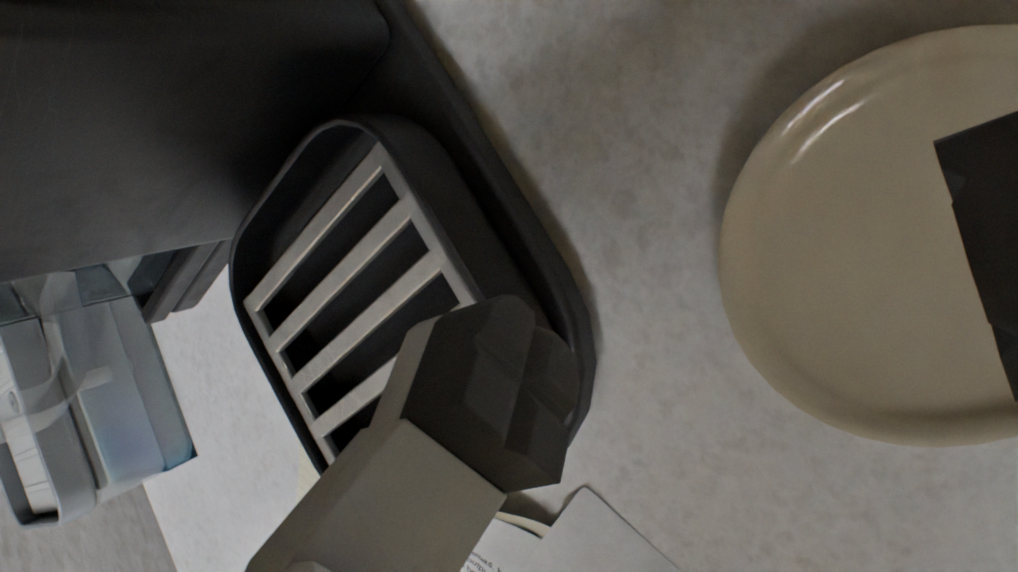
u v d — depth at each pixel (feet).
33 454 1.226
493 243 0.696
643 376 0.732
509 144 0.765
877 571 0.626
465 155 0.729
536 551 0.852
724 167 0.634
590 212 0.726
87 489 1.148
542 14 0.706
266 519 1.247
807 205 0.580
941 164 0.172
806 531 0.661
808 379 0.597
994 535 0.558
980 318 0.521
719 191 0.642
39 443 1.108
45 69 0.498
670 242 0.682
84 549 1.586
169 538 1.534
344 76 0.744
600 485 0.795
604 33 0.672
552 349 0.290
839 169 0.559
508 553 0.886
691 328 0.689
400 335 0.825
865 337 0.577
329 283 0.782
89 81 0.537
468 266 0.655
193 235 0.880
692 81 0.633
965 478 0.564
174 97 0.617
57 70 0.506
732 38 0.602
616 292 0.729
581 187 0.726
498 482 0.280
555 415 0.288
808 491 0.652
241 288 0.896
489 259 0.680
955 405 0.534
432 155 0.703
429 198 0.667
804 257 0.592
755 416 0.669
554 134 0.730
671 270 0.688
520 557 0.877
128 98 0.582
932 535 0.590
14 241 0.667
